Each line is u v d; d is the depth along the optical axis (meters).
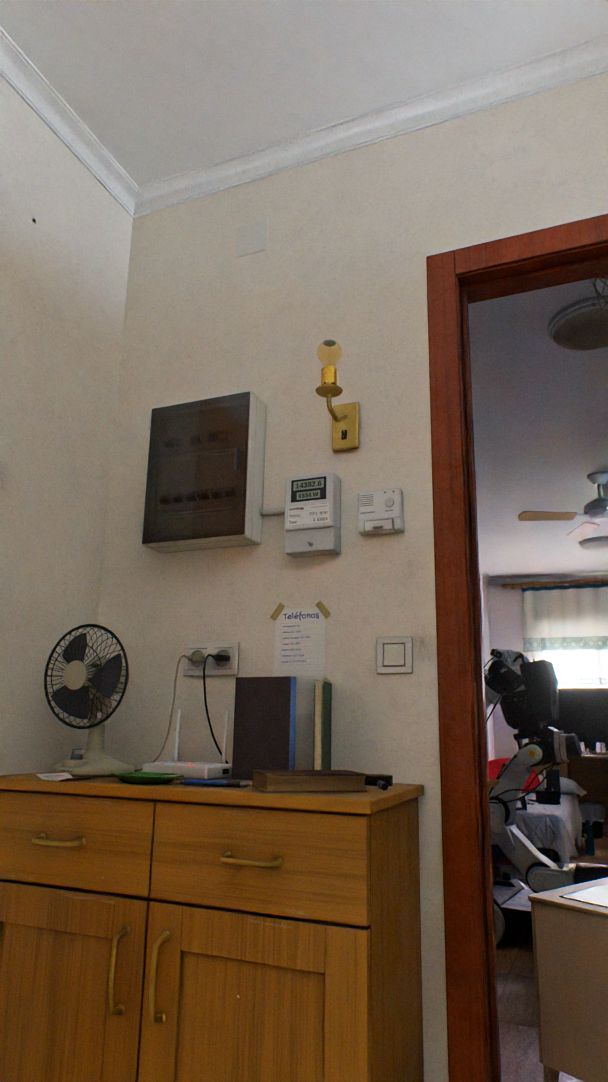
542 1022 1.981
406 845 1.347
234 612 1.742
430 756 1.481
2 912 1.375
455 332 1.672
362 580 1.630
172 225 2.128
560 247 1.618
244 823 1.223
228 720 1.682
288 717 1.479
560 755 3.413
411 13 1.608
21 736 1.623
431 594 1.559
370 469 1.687
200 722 1.709
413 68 1.743
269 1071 1.121
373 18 1.621
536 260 1.644
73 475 1.856
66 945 1.313
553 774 5.566
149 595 1.853
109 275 2.068
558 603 7.271
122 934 1.244
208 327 1.982
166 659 1.787
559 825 4.398
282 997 1.139
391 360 1.732
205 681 1.730
